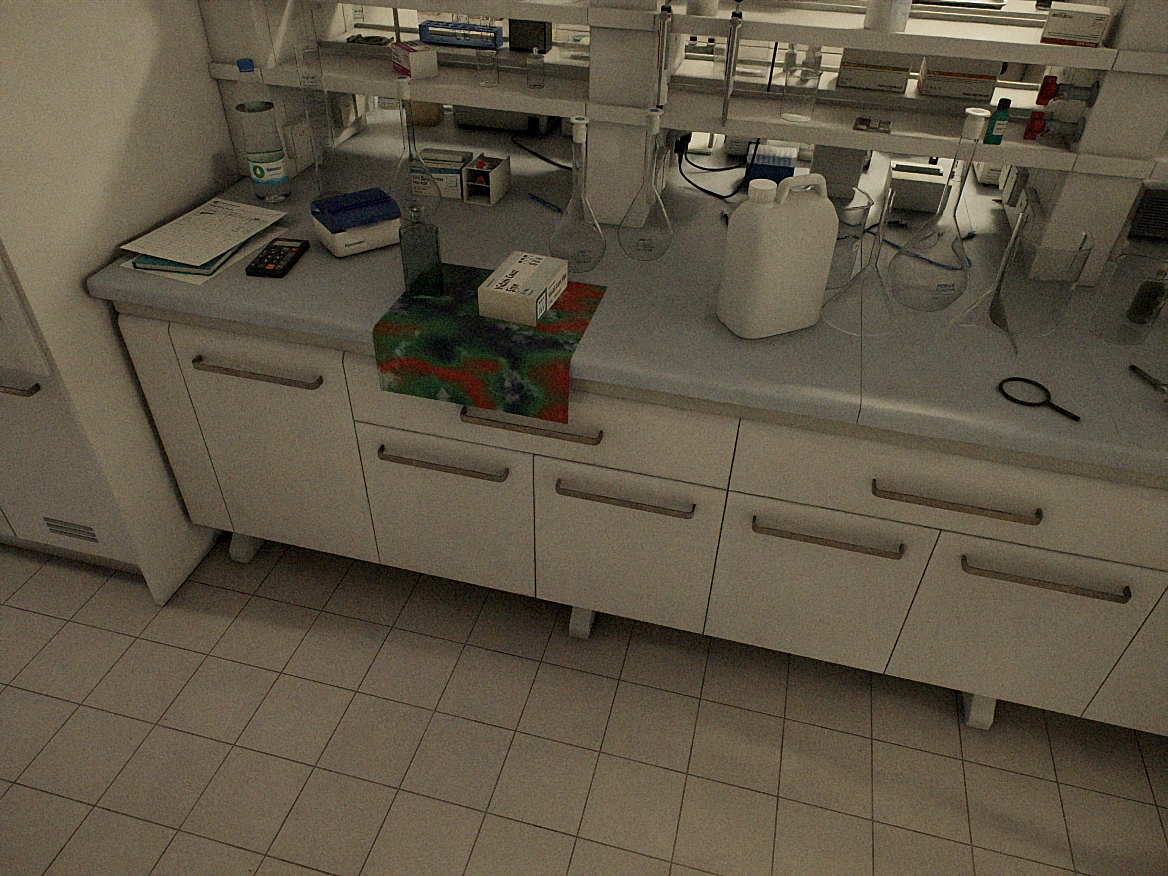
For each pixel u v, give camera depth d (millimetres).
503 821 1778
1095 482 1482
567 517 1853
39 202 1627
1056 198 1741
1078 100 1718
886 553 1644
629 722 1969
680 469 1690
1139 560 1546
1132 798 1856
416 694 2015
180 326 1813
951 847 1759
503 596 2259
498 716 1973
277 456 1974
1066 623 1678
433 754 1894
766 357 1576
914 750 1932
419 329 1621
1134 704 1763
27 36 1543
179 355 1854
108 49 1723
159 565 2159
